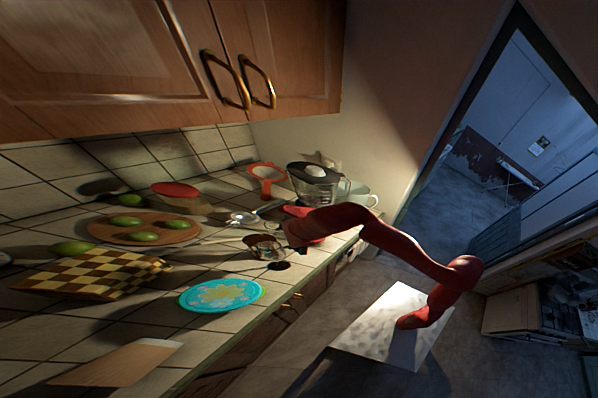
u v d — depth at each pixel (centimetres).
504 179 397.3
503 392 174.8
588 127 300.0
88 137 46.4
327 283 120.9
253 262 66.3
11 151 39.9
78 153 46.7
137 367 40.6
